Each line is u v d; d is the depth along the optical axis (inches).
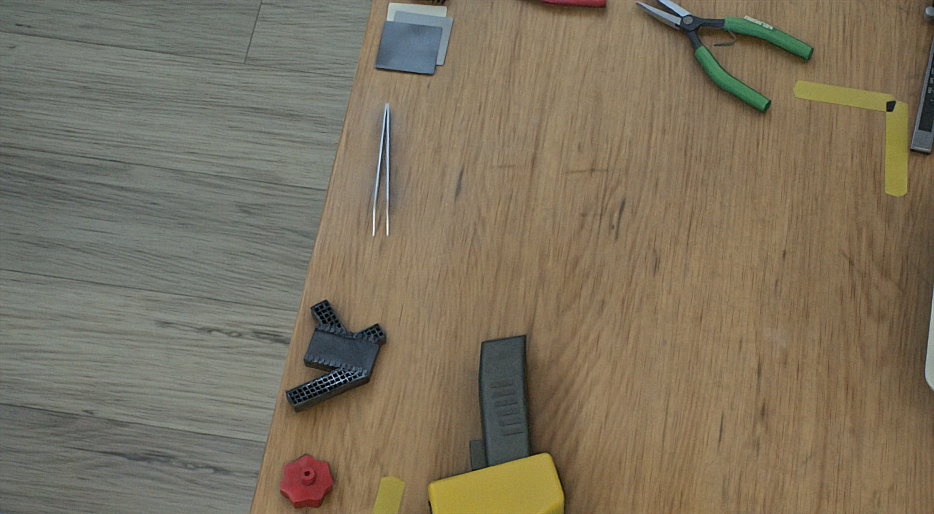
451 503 53.57
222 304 99.95
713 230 60.18
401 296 58.93
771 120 62.39
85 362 98.16
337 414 56.82
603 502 55.33
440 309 58.69
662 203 60.71
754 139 62.00
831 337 58.17
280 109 106.48
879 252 59.75
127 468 95.05
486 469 54.17
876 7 64.84
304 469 54.94
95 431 96.11
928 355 56.05
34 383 97.53
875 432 56.50
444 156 61.66
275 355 98.37
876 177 61.22
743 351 57.92
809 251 59.77
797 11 64.75
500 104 62.73
